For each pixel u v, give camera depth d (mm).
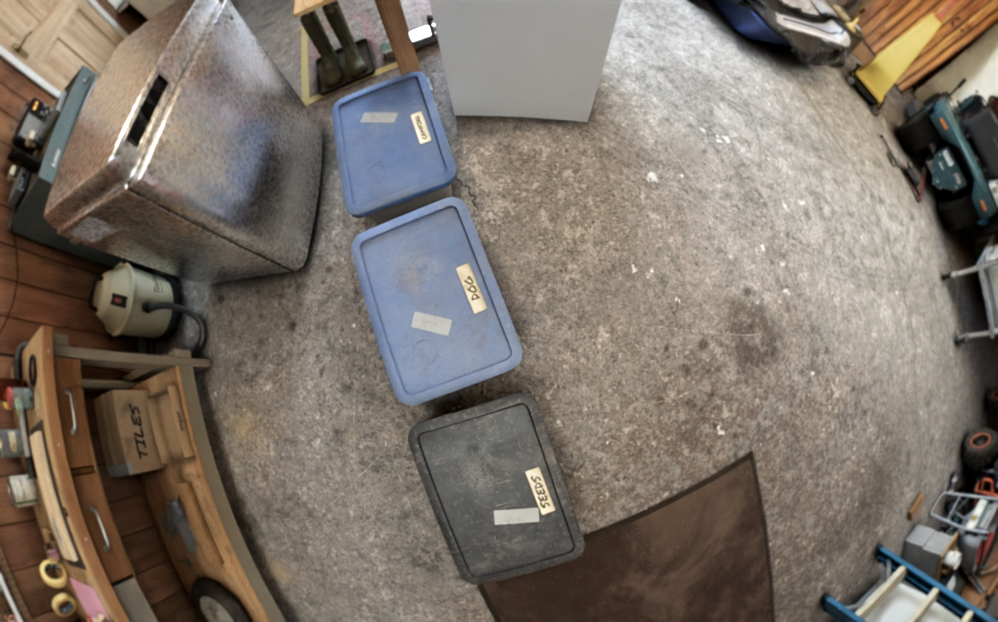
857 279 1310
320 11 1691
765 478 1172
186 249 910
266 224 1041
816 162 1428
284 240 1162
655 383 1263
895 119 1531
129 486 892
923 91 1475
